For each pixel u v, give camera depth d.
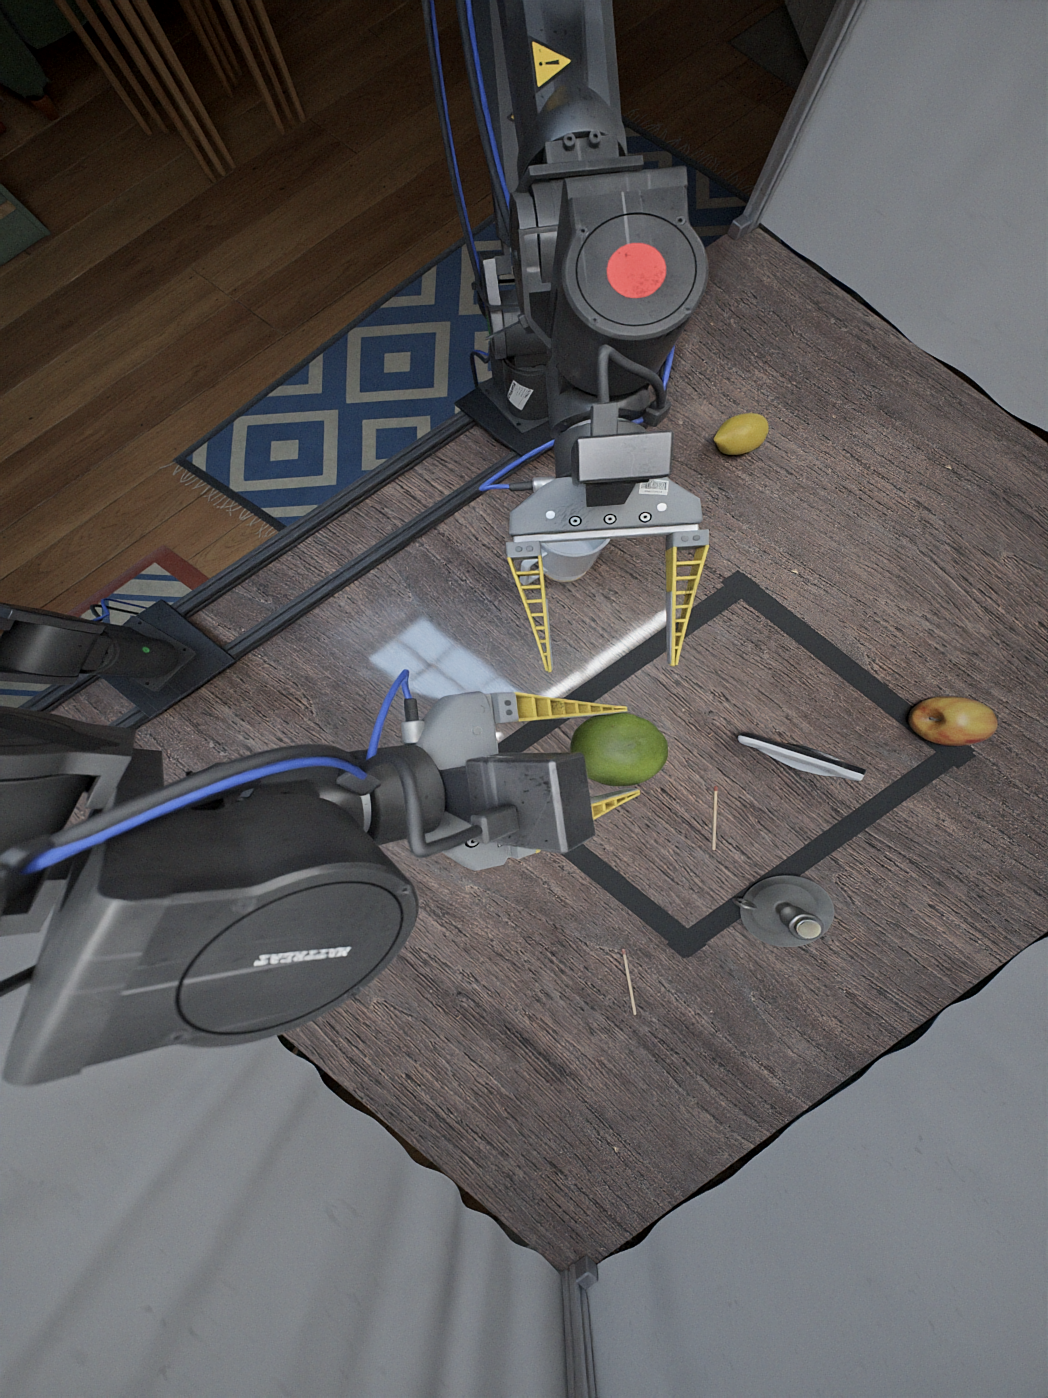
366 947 0.118
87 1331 0.306
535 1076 0.553
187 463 1.359
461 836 0.137
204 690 0.575
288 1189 0.445
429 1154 0.549
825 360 0.595
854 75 0.451
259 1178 0.433
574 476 0.218
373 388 1.369
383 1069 0.553
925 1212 0.425
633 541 0.584
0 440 1.368
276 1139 0.466
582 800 0.163
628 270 0.180
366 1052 0.554
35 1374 0.282
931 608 0.579
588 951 0.560
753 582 0.581
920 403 0.592
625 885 0.563
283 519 1.350
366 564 0.562
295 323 1.385
